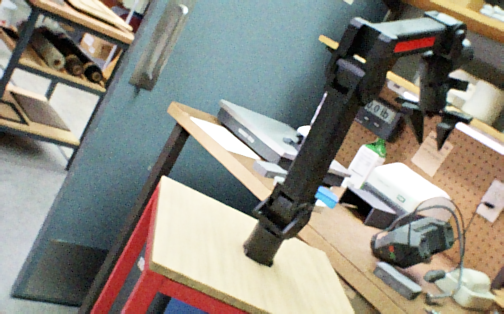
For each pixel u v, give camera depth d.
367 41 1.074
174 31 2.026
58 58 3.244
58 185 3.315
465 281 1.538
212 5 2.108
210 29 2.144
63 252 2.256
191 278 0.957
